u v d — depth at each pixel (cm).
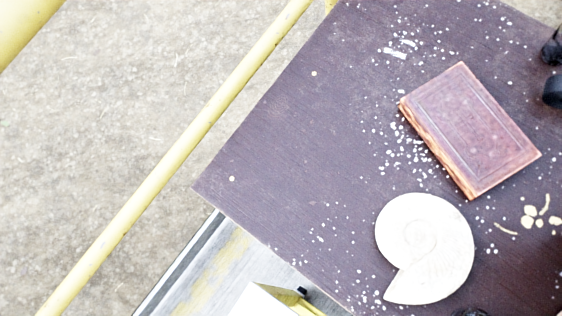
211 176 74.7
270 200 72.3
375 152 72.0
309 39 78.7
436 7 77.0
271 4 245.4
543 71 71.7
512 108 70.9
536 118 70.0
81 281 94.8
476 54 73.9
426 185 69.6
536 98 70.8
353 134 73.3
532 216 66.4
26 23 49.5
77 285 94.6
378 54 76.2
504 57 73.1
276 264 148.7
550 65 71.8
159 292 142.5
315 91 76.0
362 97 74.7
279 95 76.7
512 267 65.1
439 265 61.8
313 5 241.8
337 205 70.7
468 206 68.0
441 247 62.7
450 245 62.8
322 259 68.9
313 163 72.9
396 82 74.5
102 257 95.7
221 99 100.4
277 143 74.6
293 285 146.3
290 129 74.9
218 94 100.8
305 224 70.6
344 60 76.8
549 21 222.0
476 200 68.1
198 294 149.6
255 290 70.7
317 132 74.2
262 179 73.4
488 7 75.7
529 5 225.5
